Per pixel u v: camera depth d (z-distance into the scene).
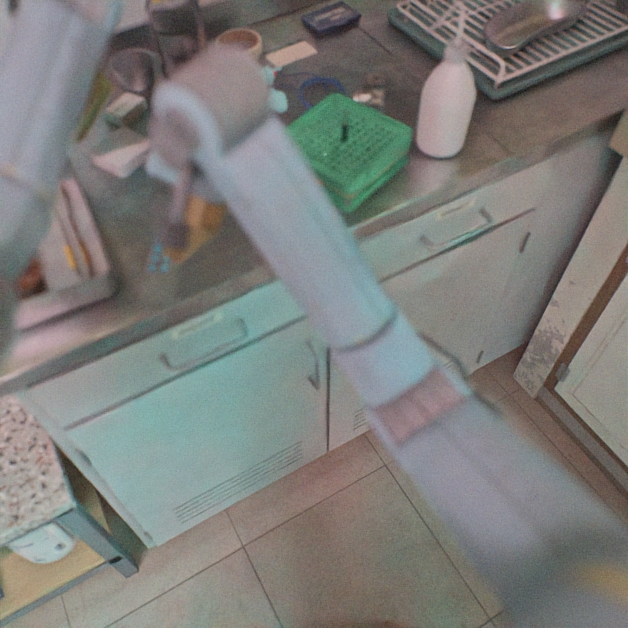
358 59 1.096
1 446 1.053
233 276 0.799
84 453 0.920
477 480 0.436
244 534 1.440
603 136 1.064
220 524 1.456
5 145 0.458
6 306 0.405
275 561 1.402
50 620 1.345
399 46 1.117
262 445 1.229
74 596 1.372
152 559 1.413
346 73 1.071
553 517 0.374
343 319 0.550
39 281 0.750
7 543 1.008
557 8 1.073
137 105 1.001
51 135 0.488
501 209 1.027
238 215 0.513
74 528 1.089
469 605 1.338
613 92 1.011
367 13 1.190
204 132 0.454
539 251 1.277
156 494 1.144
